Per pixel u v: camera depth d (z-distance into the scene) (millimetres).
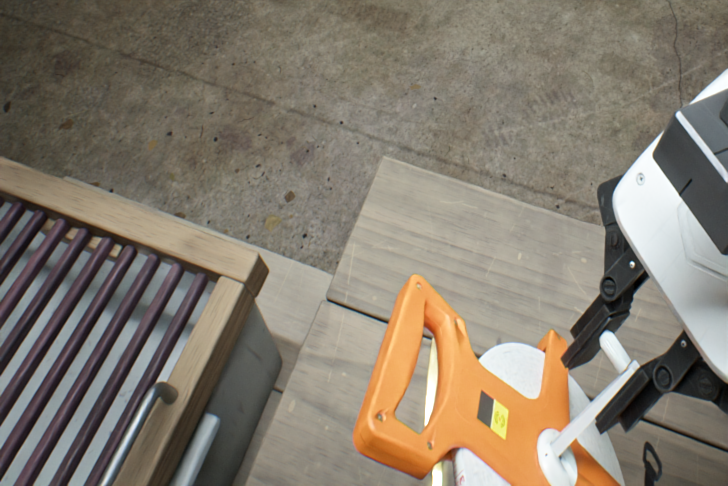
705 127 226
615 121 1771
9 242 840
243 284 645
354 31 1937
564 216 736
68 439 773
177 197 1618
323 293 883
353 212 1605
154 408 578
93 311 643
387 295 681
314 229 1577
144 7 1976
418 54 1892
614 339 331
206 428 617
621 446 604
